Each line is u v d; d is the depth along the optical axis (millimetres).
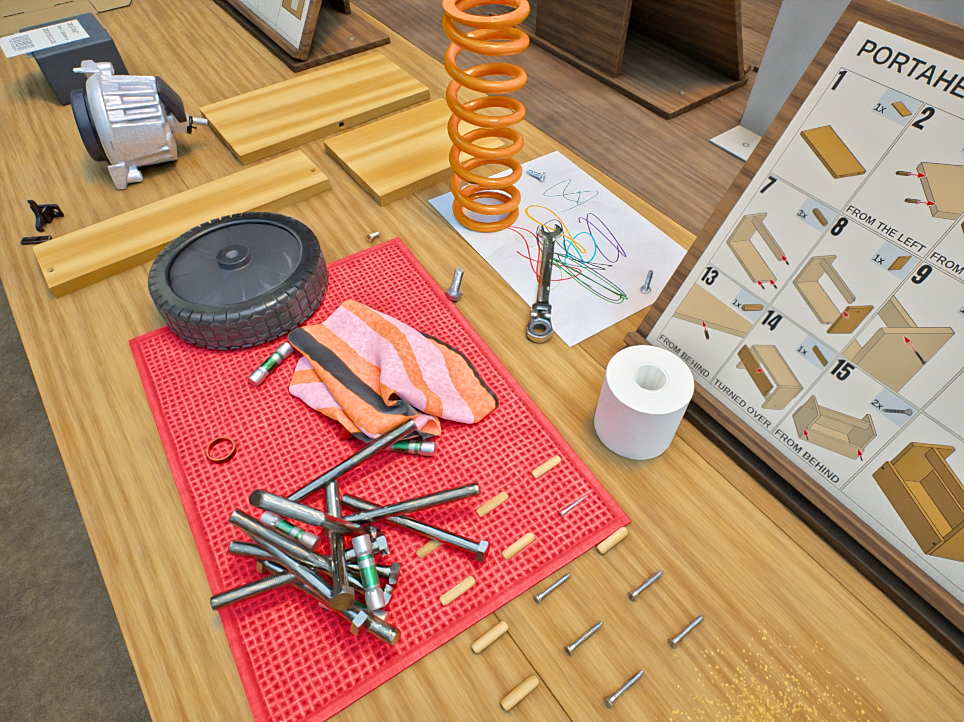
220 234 677
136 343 630
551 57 1038
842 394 483
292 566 442
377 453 519
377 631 422
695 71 981
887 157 448
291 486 527
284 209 776
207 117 887
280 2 1021
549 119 912
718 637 453
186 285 621
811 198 486
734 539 501
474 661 443
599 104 940
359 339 629
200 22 1128
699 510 517
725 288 540
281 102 913
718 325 548
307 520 426
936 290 435
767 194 509
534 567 483
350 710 423
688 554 493
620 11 896
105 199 790
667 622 460
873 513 475
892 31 440
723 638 453
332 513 482
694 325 564
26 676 1144
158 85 774
